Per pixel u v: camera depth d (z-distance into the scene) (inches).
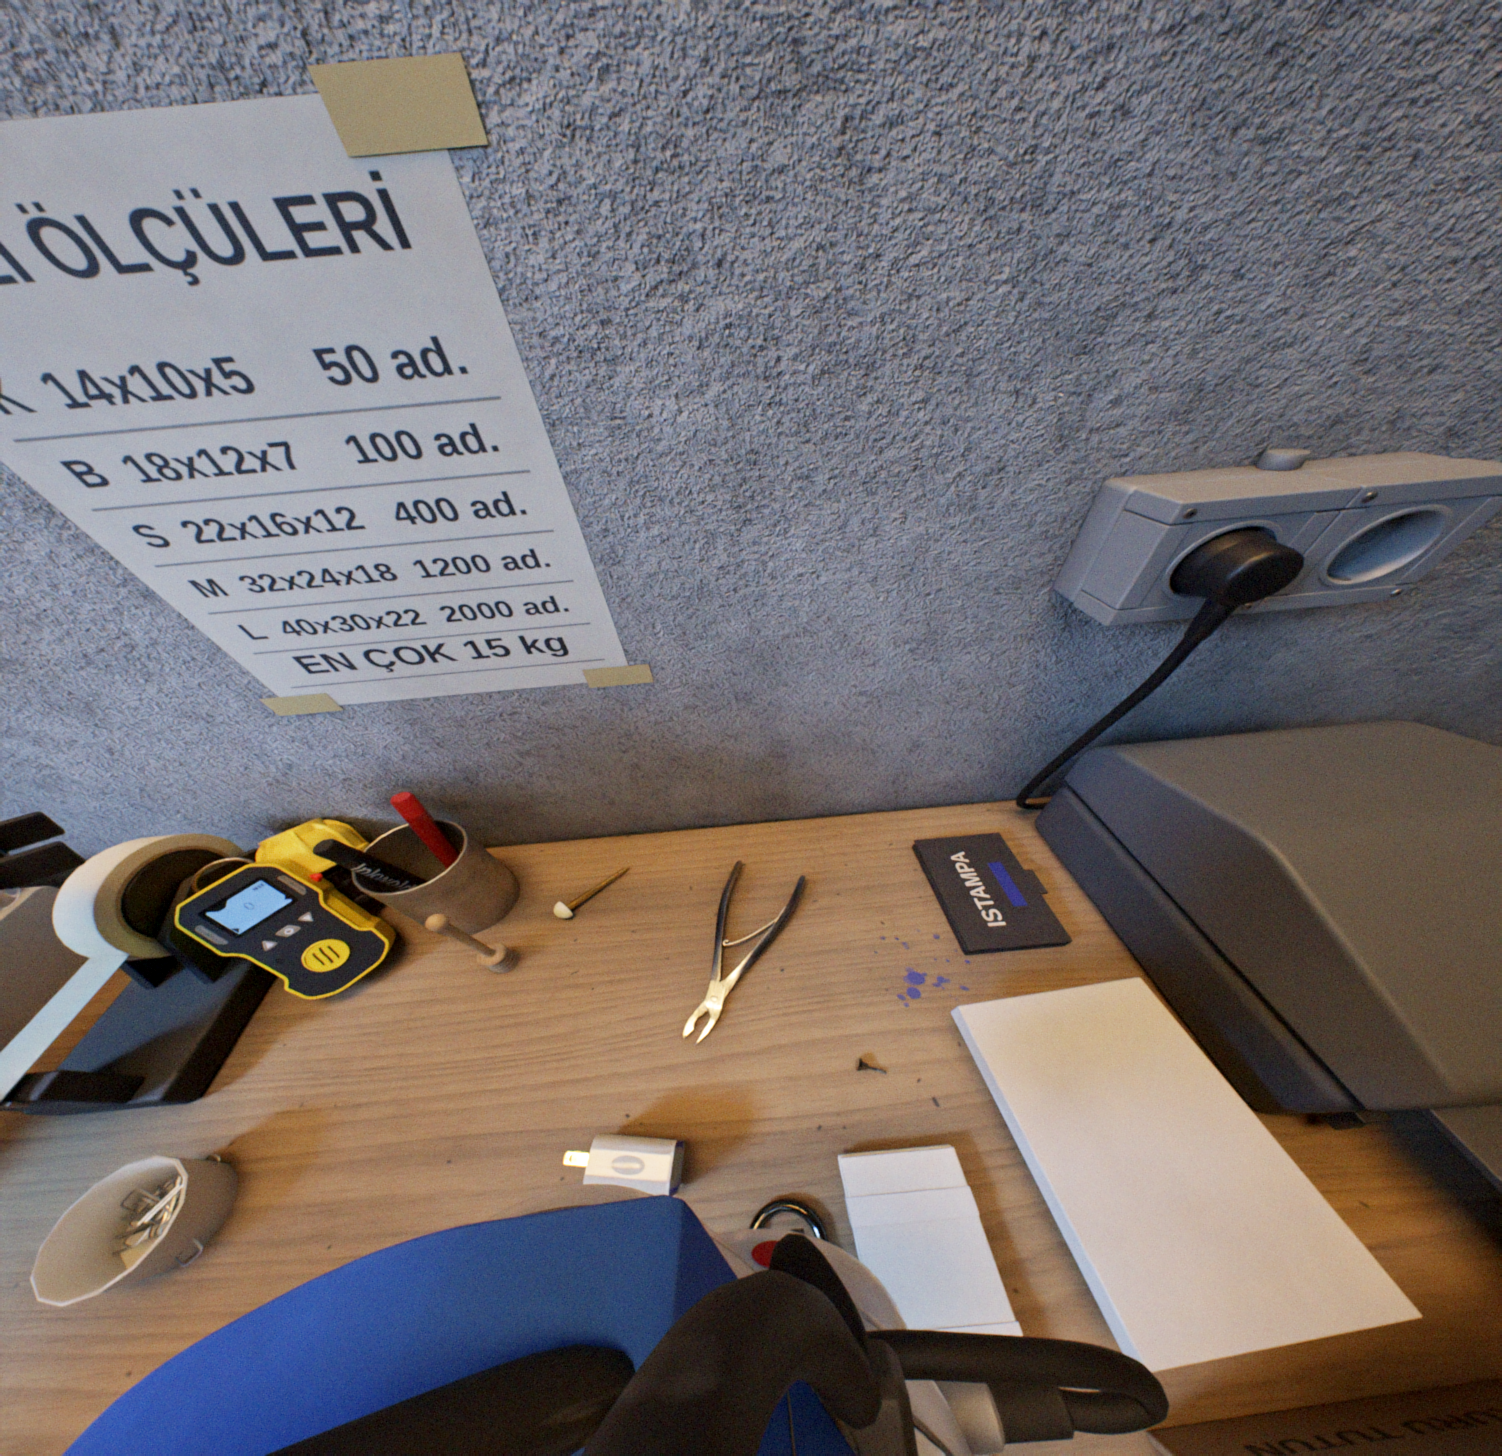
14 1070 10.62
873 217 6.56
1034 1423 4.20
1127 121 6.08
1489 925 8.68
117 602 10.05
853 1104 11.65
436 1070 12.83
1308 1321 7.63
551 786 16.15
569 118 5.76
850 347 7.64
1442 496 8.28
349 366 7.37
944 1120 11.30
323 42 5.25
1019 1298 9.18
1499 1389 7.85
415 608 10.64
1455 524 8.75
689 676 12.78
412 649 11.48
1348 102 6.09
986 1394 4.33
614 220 6.41
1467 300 7.74
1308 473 8.79
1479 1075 7.59
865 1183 10.26
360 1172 11.30
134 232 6.19
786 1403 1.98
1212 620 9.22
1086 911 14.99
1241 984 10.75
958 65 5.66
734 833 18.31
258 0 5.04
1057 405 8.48
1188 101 5.99
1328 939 8.85
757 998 13.67
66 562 9.34
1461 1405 7.61
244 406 7.66
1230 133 6.21
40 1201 11.29
